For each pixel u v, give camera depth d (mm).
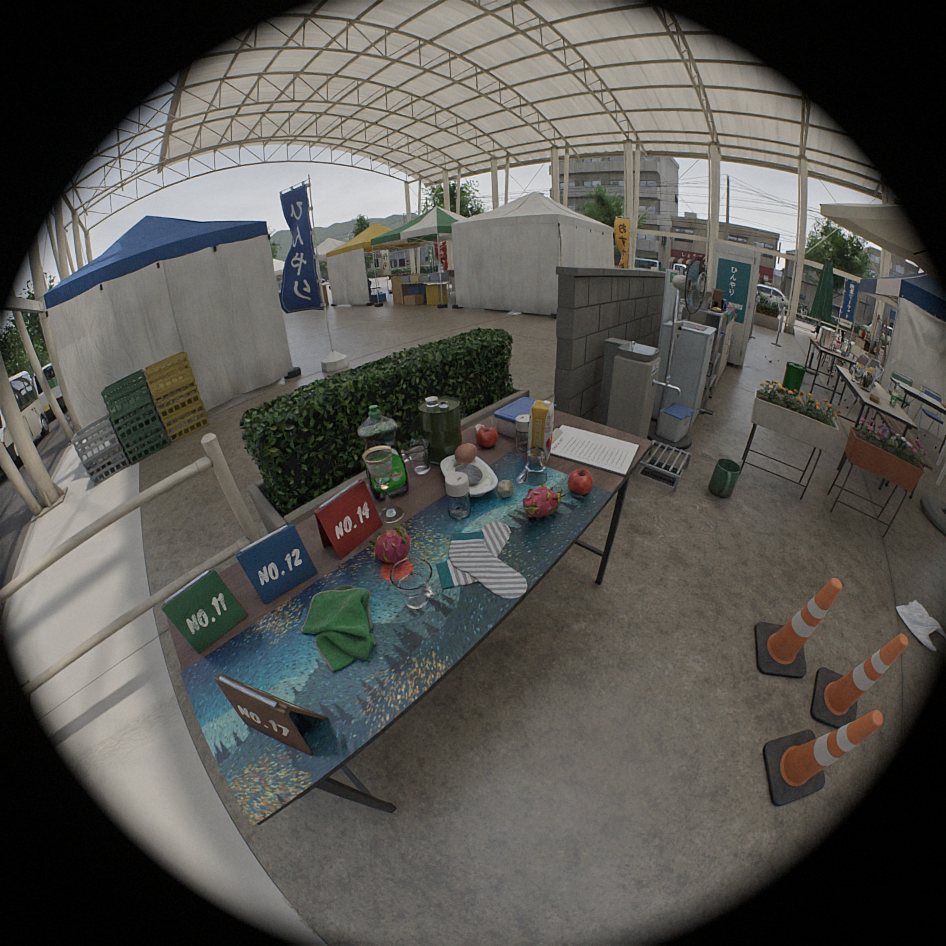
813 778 597
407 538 753
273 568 699
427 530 892
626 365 1990
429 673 576
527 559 798
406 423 1838
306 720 486
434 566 792
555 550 816
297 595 720
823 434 1645
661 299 3287
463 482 862
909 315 2447
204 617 582
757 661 1084
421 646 623
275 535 695
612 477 1046
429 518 930
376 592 732
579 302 1992
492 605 698
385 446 870
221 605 615
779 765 700
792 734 776
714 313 2552
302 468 1433
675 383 2618
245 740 434
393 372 1643
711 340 2459
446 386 1927
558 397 2359
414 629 655
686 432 2569
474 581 749
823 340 3373
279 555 706
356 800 592
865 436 1517
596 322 2253
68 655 683
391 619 675
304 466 1451
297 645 614
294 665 576
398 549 743
